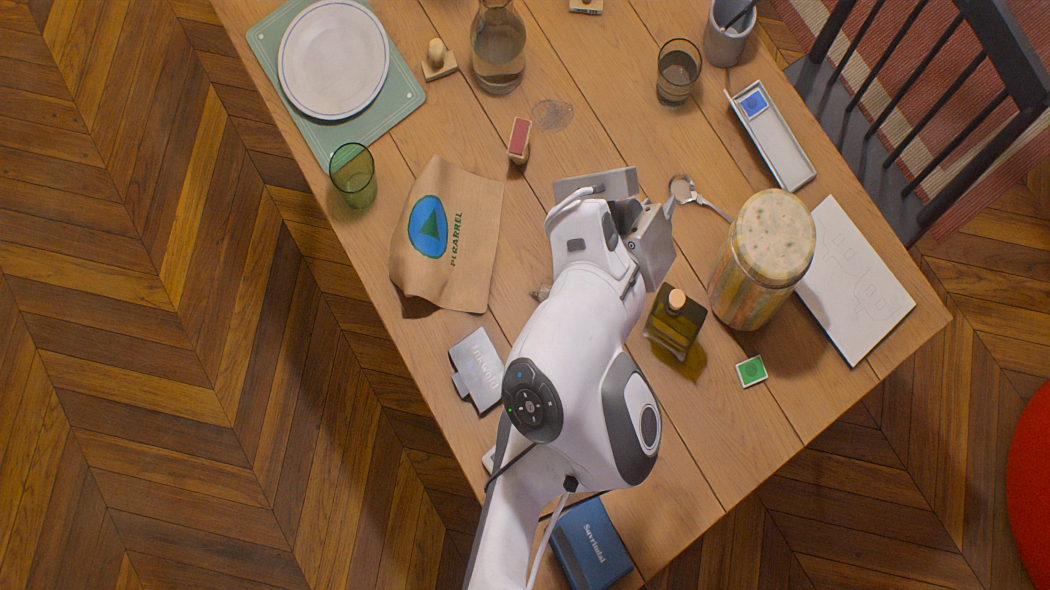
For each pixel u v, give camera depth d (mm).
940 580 2180
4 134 2475
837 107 1971
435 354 1547
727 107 1649
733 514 2221
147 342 2335
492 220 1596
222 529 2224
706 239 1591
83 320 2350
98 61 2523
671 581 2186
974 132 2444
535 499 963
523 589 848
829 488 2234
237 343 2333
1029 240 2377
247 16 1701
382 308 1567
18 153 2461
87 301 2362
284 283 2369
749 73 1664
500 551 898
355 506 2234
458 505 2232
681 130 1639
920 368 2301
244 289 2366
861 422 2271
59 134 2473
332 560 2205
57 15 2558
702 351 1544
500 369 1523
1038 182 2415
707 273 1576
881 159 1942
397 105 1650
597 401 877
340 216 1606
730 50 1613
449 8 1701
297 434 2277
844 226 1581
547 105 1653
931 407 2278
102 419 2290
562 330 865
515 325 1558
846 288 1555
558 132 1640
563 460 922
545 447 933
